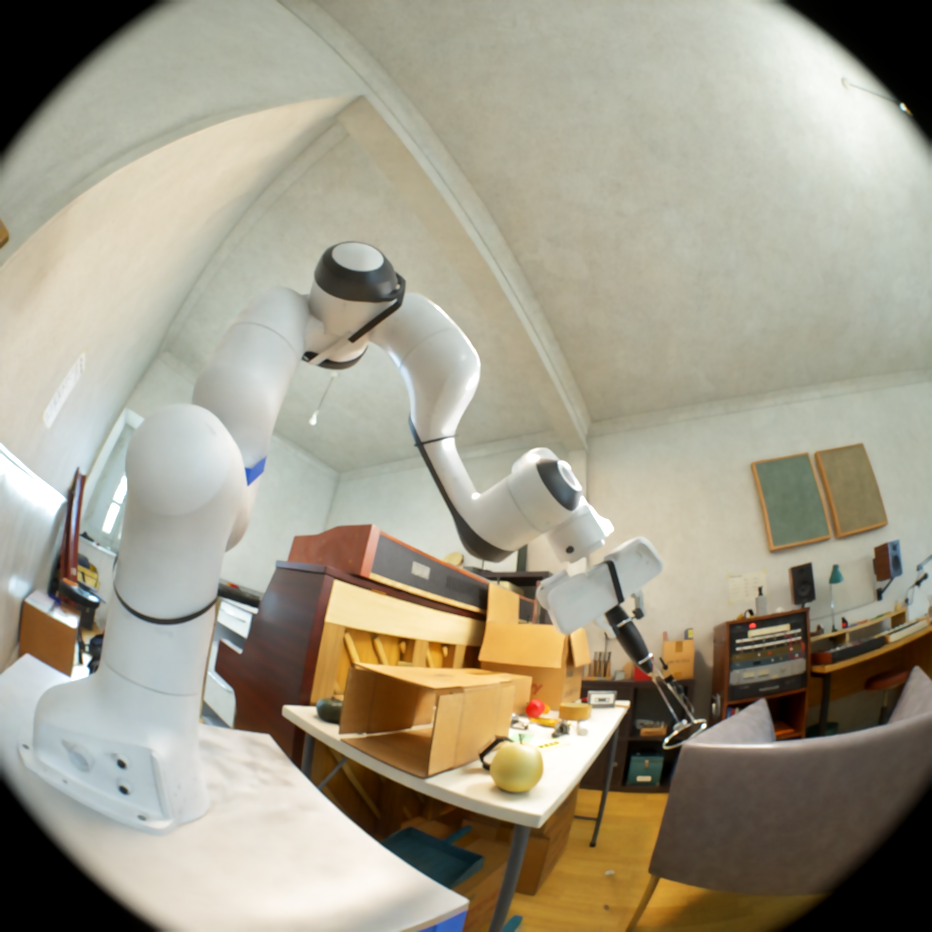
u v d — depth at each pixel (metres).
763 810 0.243
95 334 0.666
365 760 0.413
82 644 1.063
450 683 0.500
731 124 0.730
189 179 0.503
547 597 0.479
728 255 1.429
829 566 1.487
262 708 0.664
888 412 1.463
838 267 1.086
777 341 1.815
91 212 0.217
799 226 1.033
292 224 1.653
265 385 0.320
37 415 0.455
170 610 0.192
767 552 1.846
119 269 0.538
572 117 1.004
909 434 1.250
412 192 1.278
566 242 1.672
